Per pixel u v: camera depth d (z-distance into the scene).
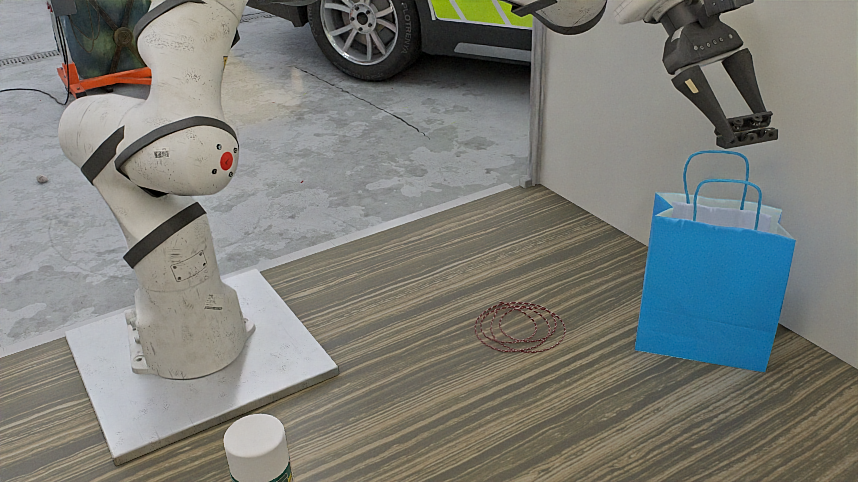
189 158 0.946
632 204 1.444
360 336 1.243
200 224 1.080
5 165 3.527
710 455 1.012
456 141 3.602
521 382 1.141
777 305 1.085
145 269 1.070
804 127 1.098
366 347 1.219
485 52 3.886
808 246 1.151
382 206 3.098
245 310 1.283
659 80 1.298
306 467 1.015
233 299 1.179
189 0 0.996
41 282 2.709
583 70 1.447
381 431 1.066
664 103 1.304
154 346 1.131
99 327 1.256
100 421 1.074
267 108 4.017
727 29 1.052
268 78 4.401
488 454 1.025
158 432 1.053
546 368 1.165
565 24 1.126
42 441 1.069
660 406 1.091
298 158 3.498
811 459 1.001
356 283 1.370
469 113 3.881
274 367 1.160
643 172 1.394
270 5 4.382
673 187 1.344
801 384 1.120
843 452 1.010
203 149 0.951
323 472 1.007
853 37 1.000
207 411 1.085
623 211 1.470
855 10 0.988
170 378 1.146
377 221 2.999
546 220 1.535
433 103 4.008
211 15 1.013
